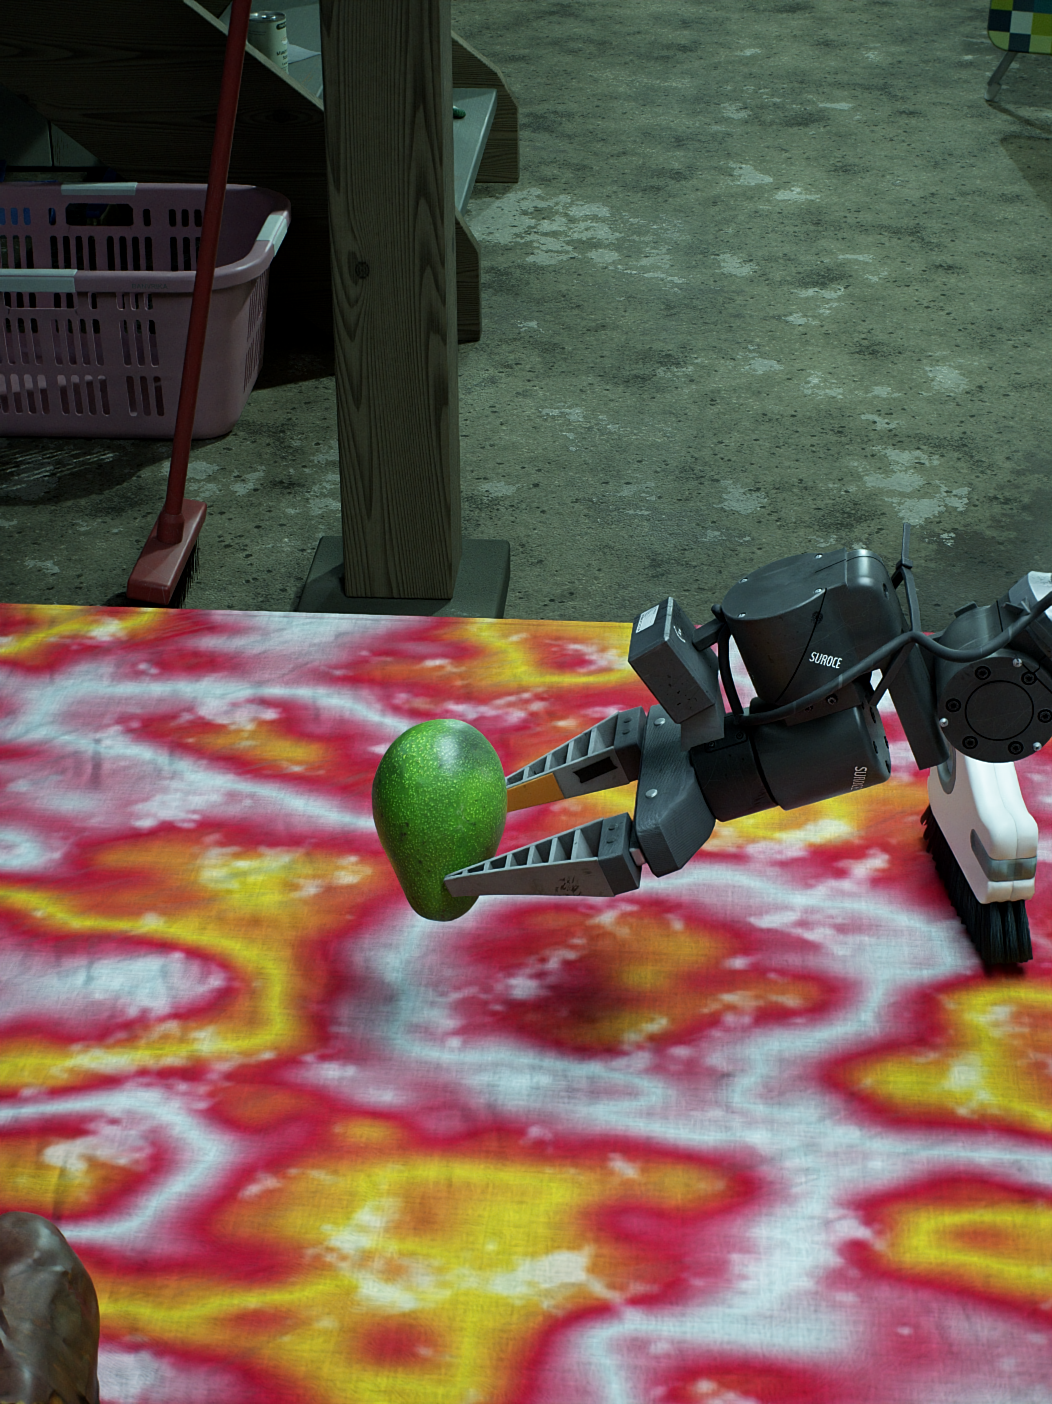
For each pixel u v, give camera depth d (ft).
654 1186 3.855
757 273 15.024
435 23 9.555
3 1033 4.215
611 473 12.399
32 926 4.499
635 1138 3.959
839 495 12.147
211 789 4.919
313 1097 4.057
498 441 12.767
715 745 3.901
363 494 10.505
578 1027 4.220
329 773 4.971
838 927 4.478
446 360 10.209
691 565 11.469
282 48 14.087
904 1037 4.187
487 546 11.195
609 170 16.901
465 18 20.737
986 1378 3.483
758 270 15.072
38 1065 4.136
